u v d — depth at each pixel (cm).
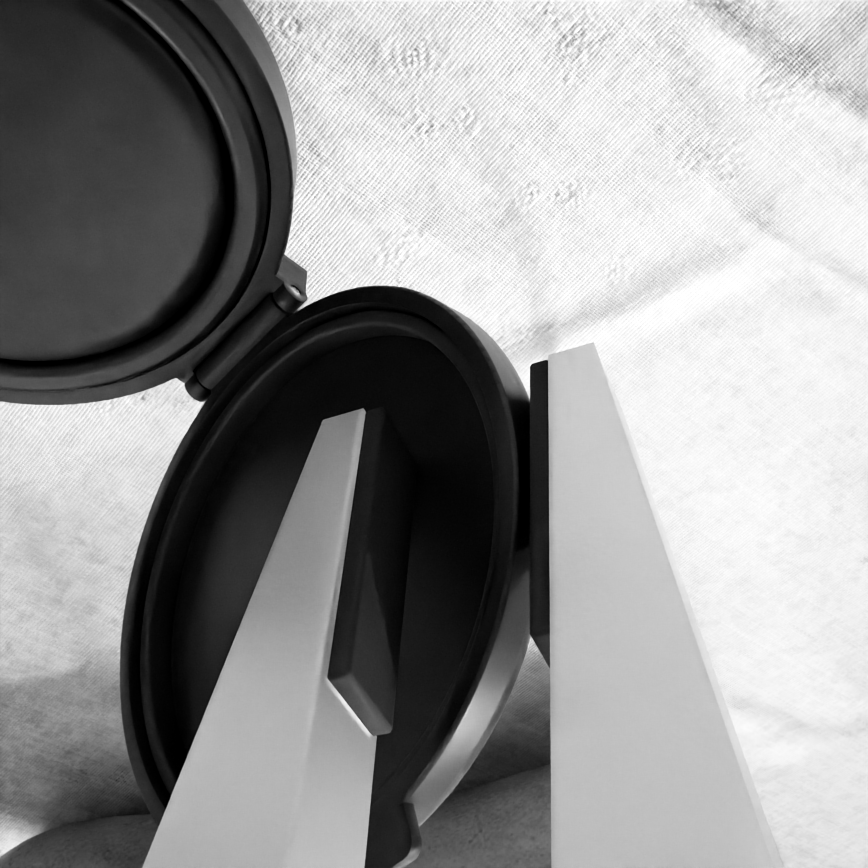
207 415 14.8
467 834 19.3
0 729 20.8
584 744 8.2
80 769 21.6
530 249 15.2
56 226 13.5
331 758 9.5
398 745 11.5
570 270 15.4
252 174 13.1
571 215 14.9
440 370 12.7
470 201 14.7
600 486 9.9
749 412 17.0
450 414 12.4
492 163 14.4
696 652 8.4
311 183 14.5
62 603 18.9
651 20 13.4
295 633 10.1
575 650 8.8
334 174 14.4
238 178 13.1
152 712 13.9
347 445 11.7
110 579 18.6
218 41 12.3
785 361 16.4
